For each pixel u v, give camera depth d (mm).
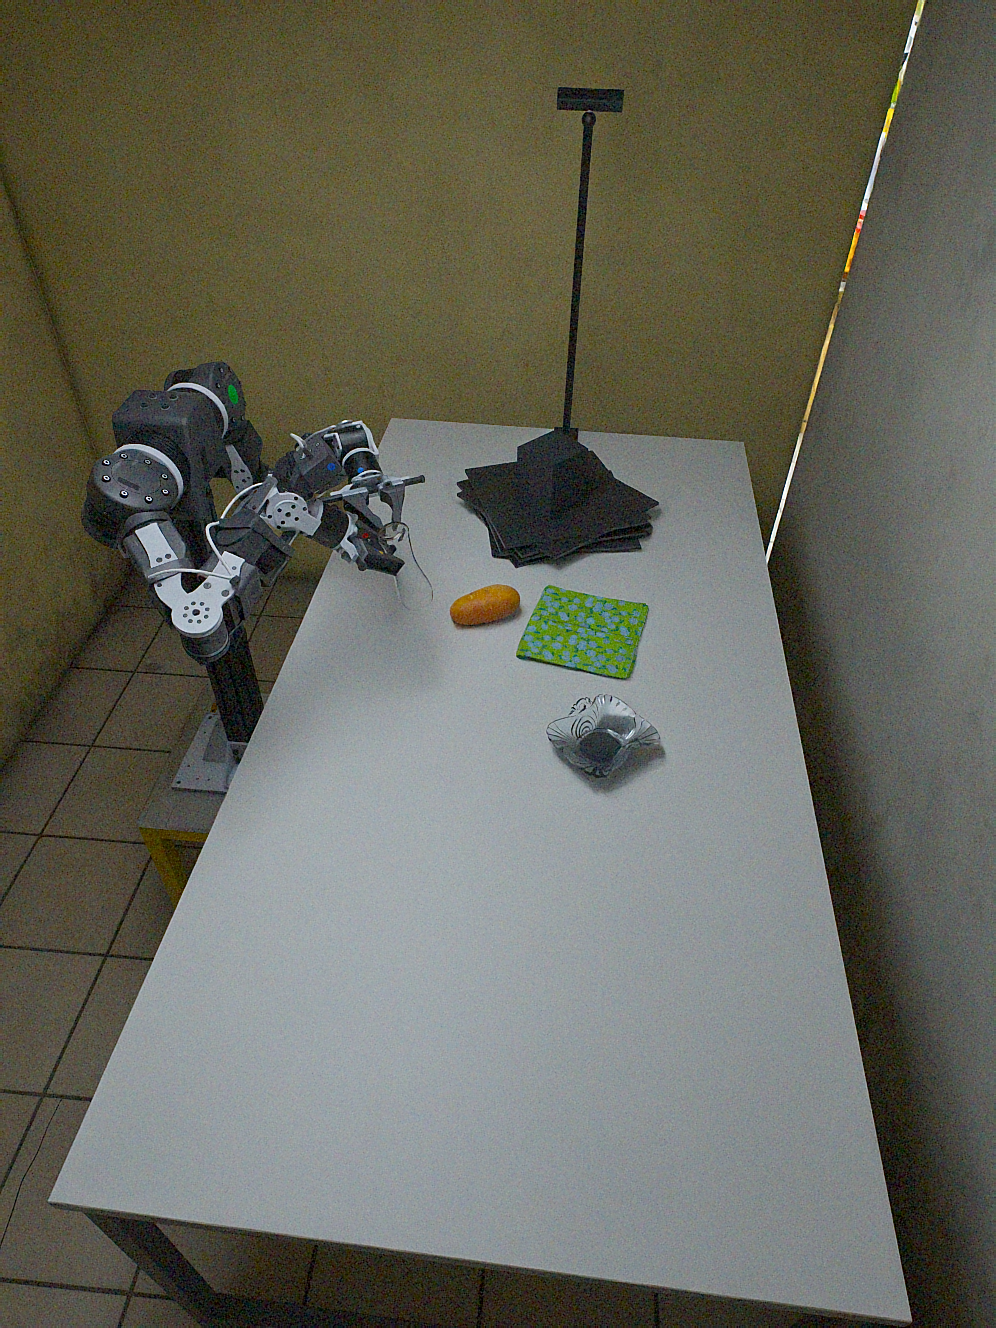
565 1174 913
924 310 1667
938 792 1473
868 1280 848
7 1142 1650
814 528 2276
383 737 1365
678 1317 1466
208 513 1354
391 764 1324
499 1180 908
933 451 1584
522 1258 857
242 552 1109
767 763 1337
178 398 1239
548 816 1256
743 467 1997
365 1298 1479
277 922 1124
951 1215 1334
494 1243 866
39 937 1963
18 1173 1611
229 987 1059
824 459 2231
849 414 2061
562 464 1675
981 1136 1264
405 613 1591
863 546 1908
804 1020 1039
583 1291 1491
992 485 1361
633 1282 844
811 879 1184
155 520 1122
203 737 1772
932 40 1718
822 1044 1018
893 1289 843
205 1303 1262
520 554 1673
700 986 1069
